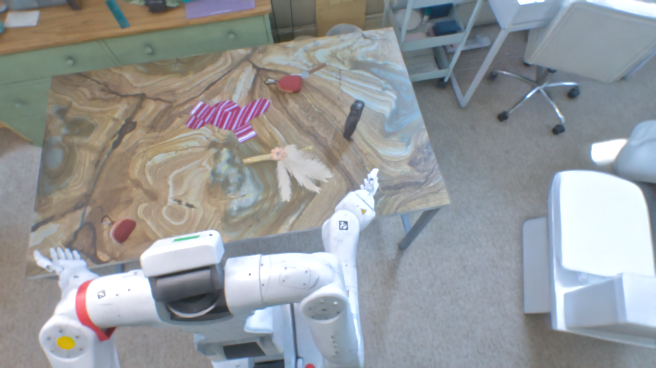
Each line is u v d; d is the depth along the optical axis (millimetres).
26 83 1662
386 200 1297
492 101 2325
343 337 755
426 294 1879
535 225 1893
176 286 638
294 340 1476
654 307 1105
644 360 1755
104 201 1304
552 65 1837
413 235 1697
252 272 675
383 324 1826
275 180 1330
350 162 1355
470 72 2414
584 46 1673
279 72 1515
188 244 632
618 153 2033
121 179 1336
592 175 1616
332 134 1401
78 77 1514
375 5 2255
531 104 2314
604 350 1773
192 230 1261
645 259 1484
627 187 1593
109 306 660
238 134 1399
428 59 2296
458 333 1807
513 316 1835
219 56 1550
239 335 901
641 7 1465
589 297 1299
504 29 1730
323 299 687
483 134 2235
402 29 1840
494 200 2071
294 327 1544
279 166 1351
